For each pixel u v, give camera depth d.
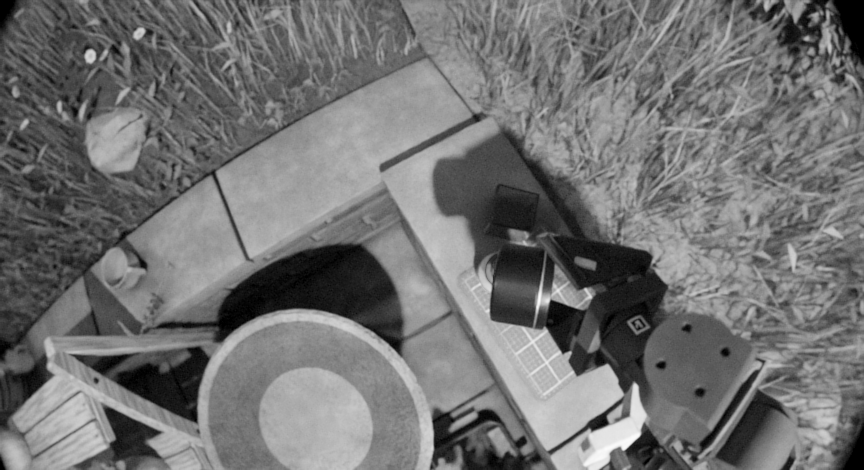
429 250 0.671
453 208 0.687
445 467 0.827
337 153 0.784
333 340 0.617
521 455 1.090
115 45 0.548
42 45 0.454
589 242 0.299
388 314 1.187
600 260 0.286
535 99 0.791
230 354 0.590
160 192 0.786
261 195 0.766
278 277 1.047
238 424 0.596
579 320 0.286
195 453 0.637
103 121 0.643
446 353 1.162
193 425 0.660
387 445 0.597
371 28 0.815
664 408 0.160
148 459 0.569
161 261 0.735
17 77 0.415
